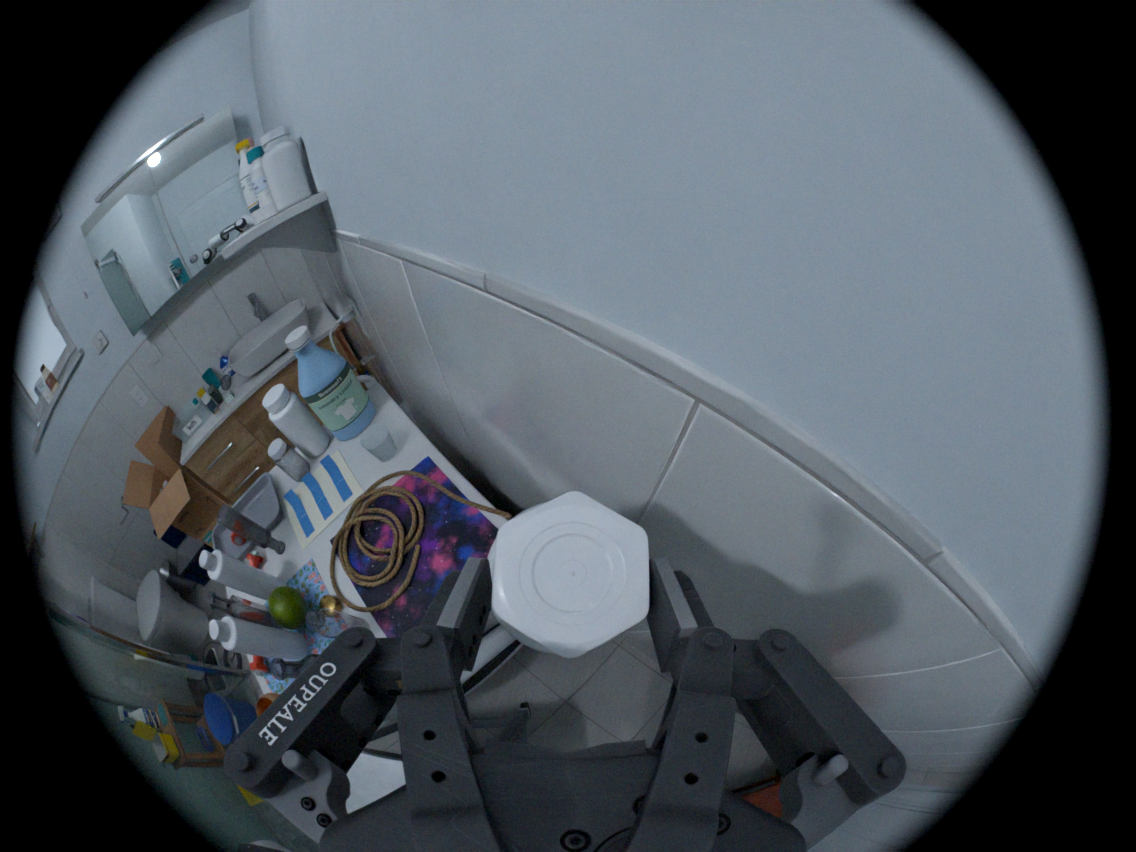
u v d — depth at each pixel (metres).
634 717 0.796
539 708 0.837
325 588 0.376
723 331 0.109
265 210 0.318
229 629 0.181
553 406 0.233
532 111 0.090
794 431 0.105
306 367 0.426
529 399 0.254
